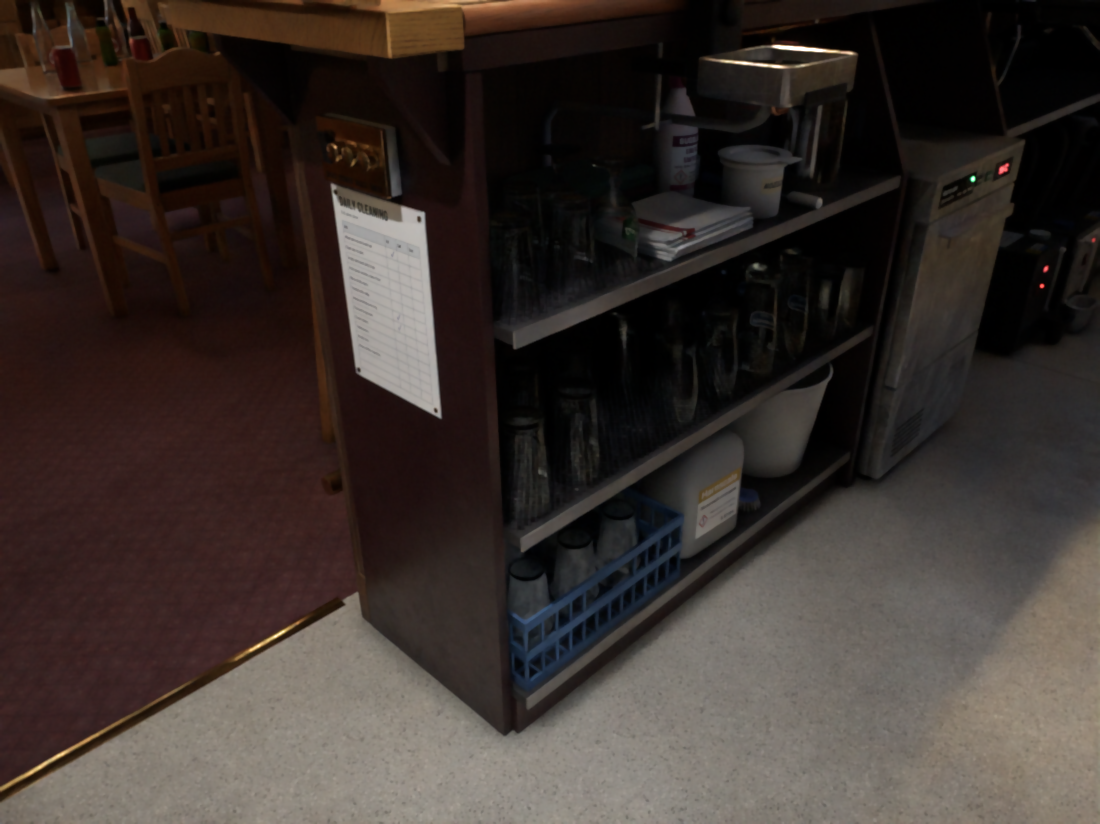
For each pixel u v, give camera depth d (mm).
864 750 1433
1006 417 2379
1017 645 1635
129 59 2654
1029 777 1385
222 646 1660
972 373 2611
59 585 1820
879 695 1534
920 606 1731
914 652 1623
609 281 1243
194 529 1984
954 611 1717
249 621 1719
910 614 1712
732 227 1395
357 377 1383
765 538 1928
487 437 1183
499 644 1366
